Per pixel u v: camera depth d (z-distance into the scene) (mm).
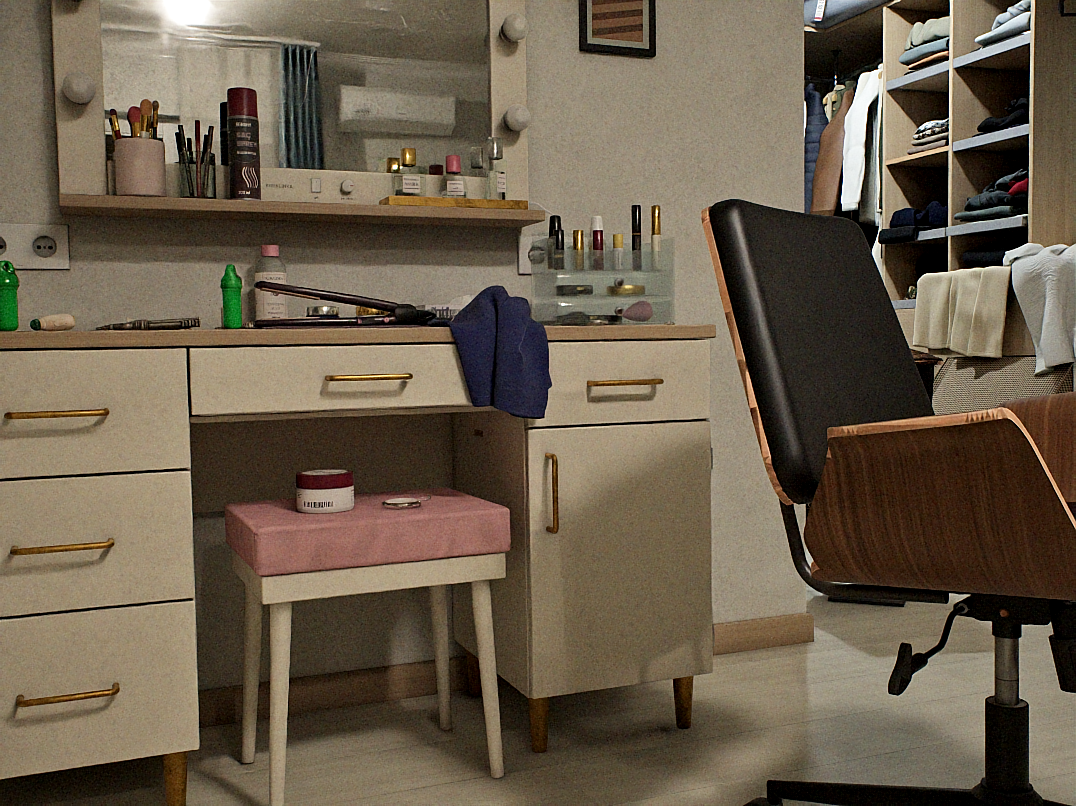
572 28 2387
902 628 2790
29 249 2001
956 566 1161
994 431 1074
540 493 1911
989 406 3584
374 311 2132
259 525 1691
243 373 1715
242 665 2183
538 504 1911
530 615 1919
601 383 1906
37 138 2006
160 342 1664
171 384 1676
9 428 1596
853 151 4994
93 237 2047
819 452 1342
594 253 2064
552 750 1991
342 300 1843
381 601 2283
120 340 1643
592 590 1957
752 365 1326
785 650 2607
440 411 1885
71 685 1642
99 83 1999
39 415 1576
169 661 1693
